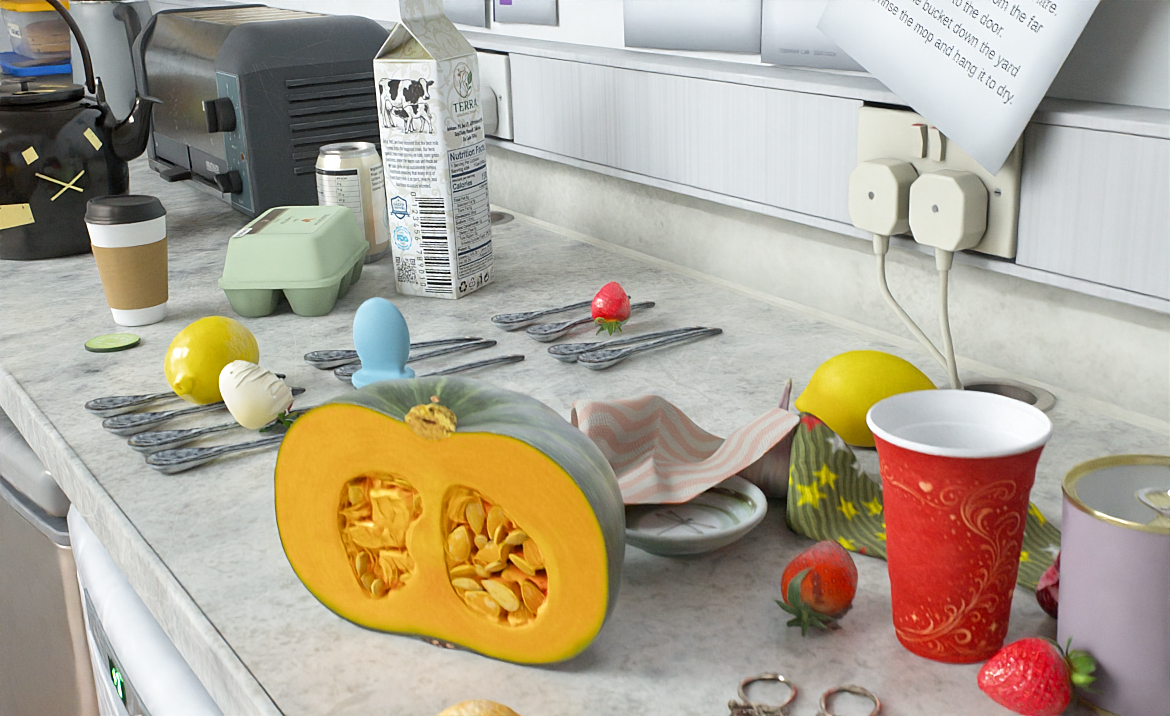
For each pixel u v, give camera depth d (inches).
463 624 25.84
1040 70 33.71
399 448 25.30
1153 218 32.43
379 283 51.94
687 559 29.32
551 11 56.33
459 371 41.19
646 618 27.01
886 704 23.91
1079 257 34.38
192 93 65.47
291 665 25.91
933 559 24.31
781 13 44.34
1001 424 25.61
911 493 24.10
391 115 48.01
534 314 46.27
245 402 36.35
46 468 41.83
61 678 45.26
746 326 44.93
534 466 24.05
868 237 40.45
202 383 38.45
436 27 48.13
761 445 31.01
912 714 23.60
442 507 25.31
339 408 25.67
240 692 25.61
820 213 42.15
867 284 43.30
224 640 26.92
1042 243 35.25
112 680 33.11
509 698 24.51
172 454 35.49
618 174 51.13
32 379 42.69
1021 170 35.39
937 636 24.86
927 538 24.23
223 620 27.67
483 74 58.17
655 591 28.03
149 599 30.97
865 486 30.93
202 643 27.45
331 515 26.54
